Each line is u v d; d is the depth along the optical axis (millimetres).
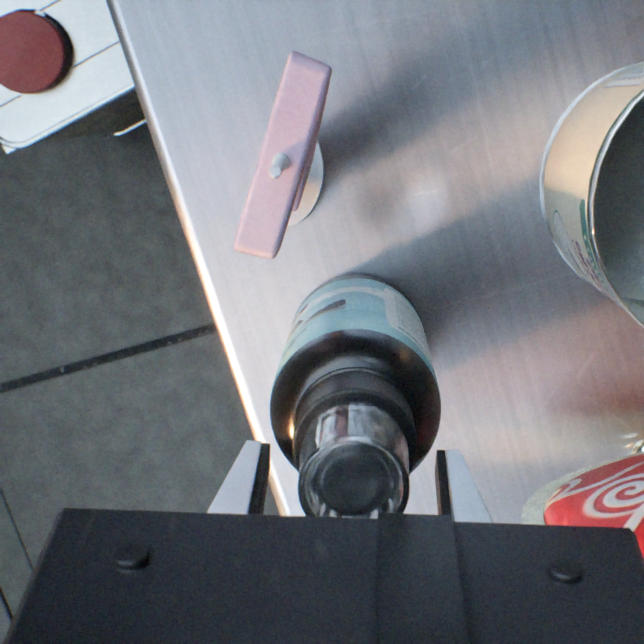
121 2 331
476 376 365
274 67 339
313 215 350
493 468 373
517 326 363
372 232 352
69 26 810
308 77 265
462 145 348
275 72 339
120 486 1249
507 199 353
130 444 1239
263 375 360
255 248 273
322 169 343
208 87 338
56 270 1190
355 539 212
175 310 1209
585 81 347
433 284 357
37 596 191
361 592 199
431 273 357
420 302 358
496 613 197
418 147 347
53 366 1213
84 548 203
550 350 365
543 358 366
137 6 332
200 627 187
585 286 361
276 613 192
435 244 355
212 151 343
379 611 188
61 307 1199
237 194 346
